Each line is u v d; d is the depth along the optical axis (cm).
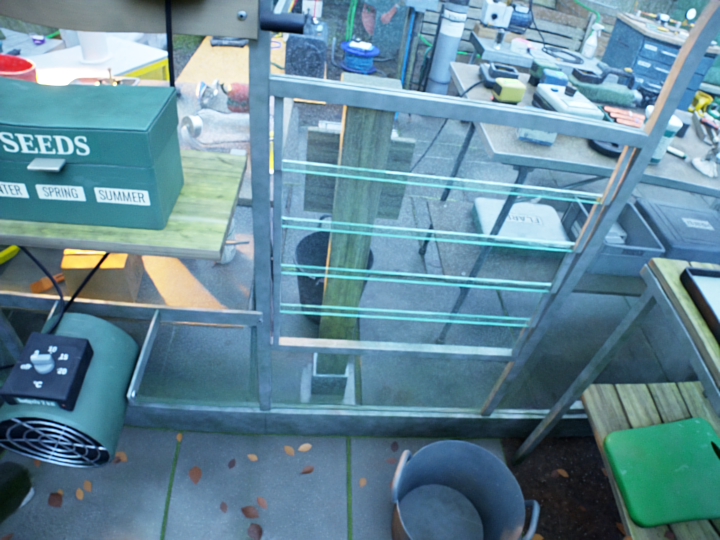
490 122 68.4
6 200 45.6
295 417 125.0
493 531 113.9
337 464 127.2
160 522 106.9
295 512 115.9
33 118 40.7
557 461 137.9
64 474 109.7
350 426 130.4
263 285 89.4
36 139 41.0
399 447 134.0
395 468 129.1
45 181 44.5
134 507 108.1
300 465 125.3
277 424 127.1
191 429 126.9
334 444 131.4
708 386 67.5
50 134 40.8
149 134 42.6
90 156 43.1
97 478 111.1
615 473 97.2
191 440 125.0
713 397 66.1
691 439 104.3
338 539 112.6
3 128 40.0
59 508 103.9
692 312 75.6
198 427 126.2
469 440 139.1
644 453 100.1
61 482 108.1
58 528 101.0
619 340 93.4
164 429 126.0
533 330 105.5
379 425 131.0
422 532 117.0
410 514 120.1
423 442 136.3
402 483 113.2
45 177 44.2
